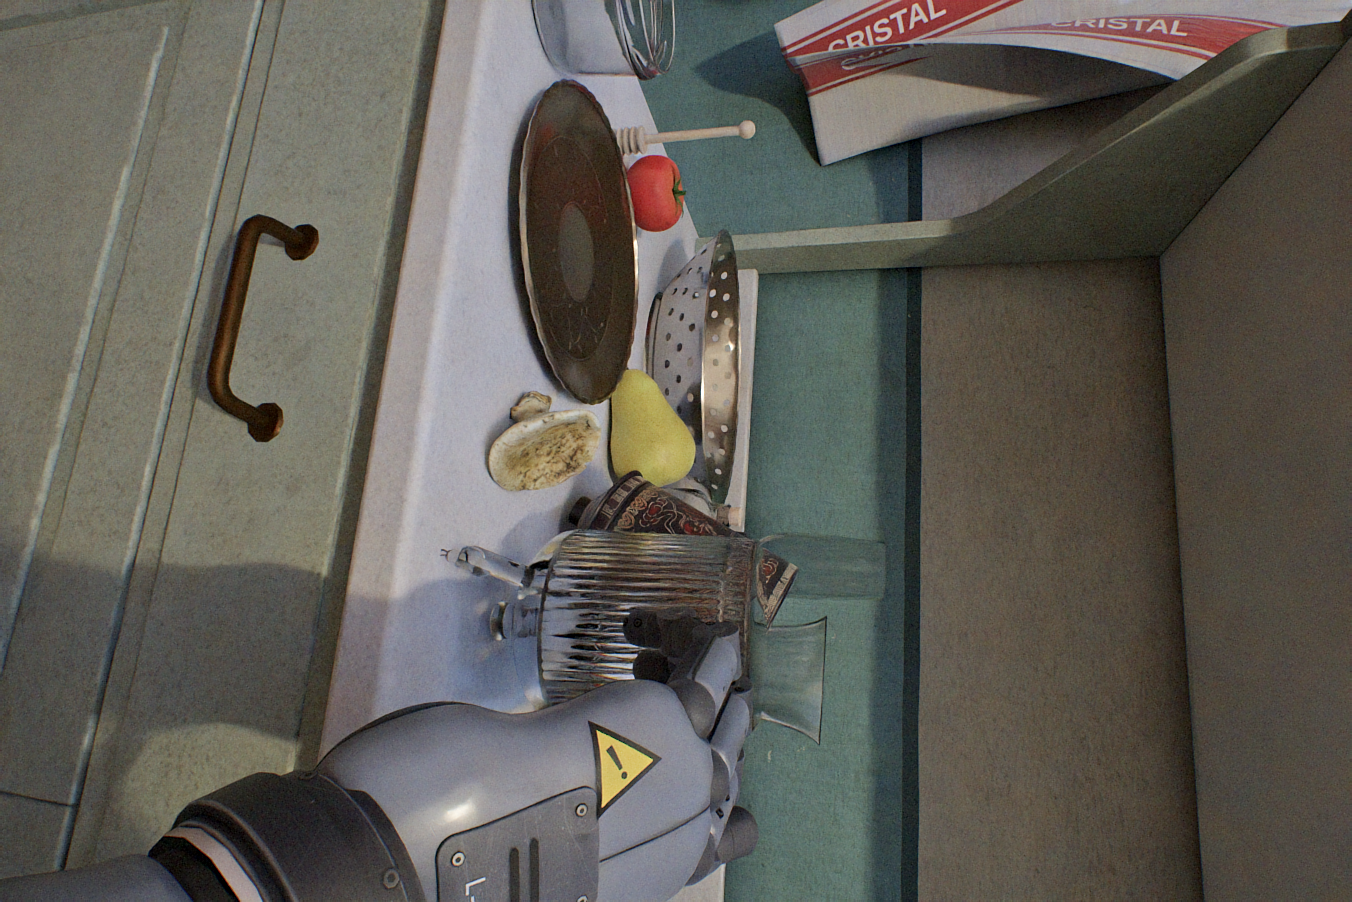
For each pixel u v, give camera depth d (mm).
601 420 526
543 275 413
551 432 366
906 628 734
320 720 311
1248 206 575
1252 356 564
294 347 357
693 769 191
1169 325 714
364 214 364
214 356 321
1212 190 627
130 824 321
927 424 773
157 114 438
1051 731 682
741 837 248
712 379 747
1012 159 814
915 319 802
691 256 800
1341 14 659
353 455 337
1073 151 615
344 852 129
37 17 483
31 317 419
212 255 389
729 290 729
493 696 375
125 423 379
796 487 794
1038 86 775
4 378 414
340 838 131
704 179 909
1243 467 573
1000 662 706
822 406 806
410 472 306
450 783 154
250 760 312
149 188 414
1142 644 679
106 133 439
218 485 350
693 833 194
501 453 355
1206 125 549
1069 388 745
